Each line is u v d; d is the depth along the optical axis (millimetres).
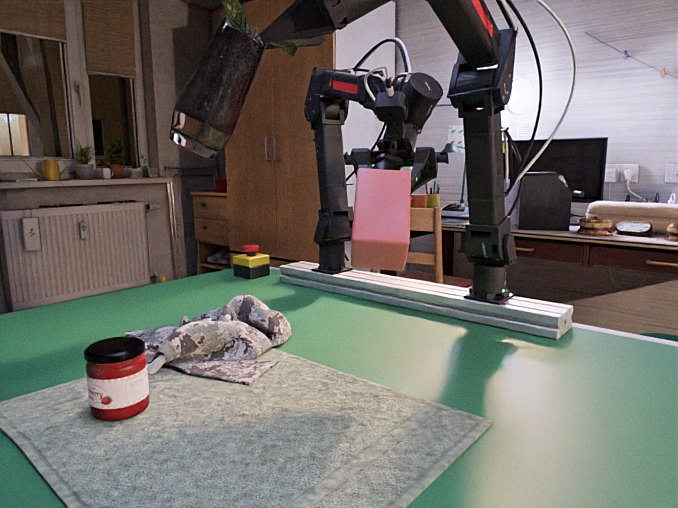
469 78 776
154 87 3622
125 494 430
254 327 824
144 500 423
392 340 820
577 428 542
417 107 811
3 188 2846
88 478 453
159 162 3721
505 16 764
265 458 484
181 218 3923
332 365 719
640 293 2310
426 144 2898
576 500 425
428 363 724
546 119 2462
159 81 3647
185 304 1037
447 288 1007
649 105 2180
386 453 492
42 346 797
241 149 3040
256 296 1098
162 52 3640
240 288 1170
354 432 531
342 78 998
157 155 3718
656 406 589
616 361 725
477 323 904
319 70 1060
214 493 432
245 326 767
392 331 864
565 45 2358
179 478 453
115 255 3400
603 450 500
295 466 471
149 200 3693
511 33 763
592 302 2450
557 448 504
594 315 2453
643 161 2226
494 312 880
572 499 427
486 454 495
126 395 553
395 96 756
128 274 3485
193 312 981
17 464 480
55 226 3076
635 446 506
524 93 2447
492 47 750
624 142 2263
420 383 658
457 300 924
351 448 501
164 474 459
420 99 799
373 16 2721
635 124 2225
